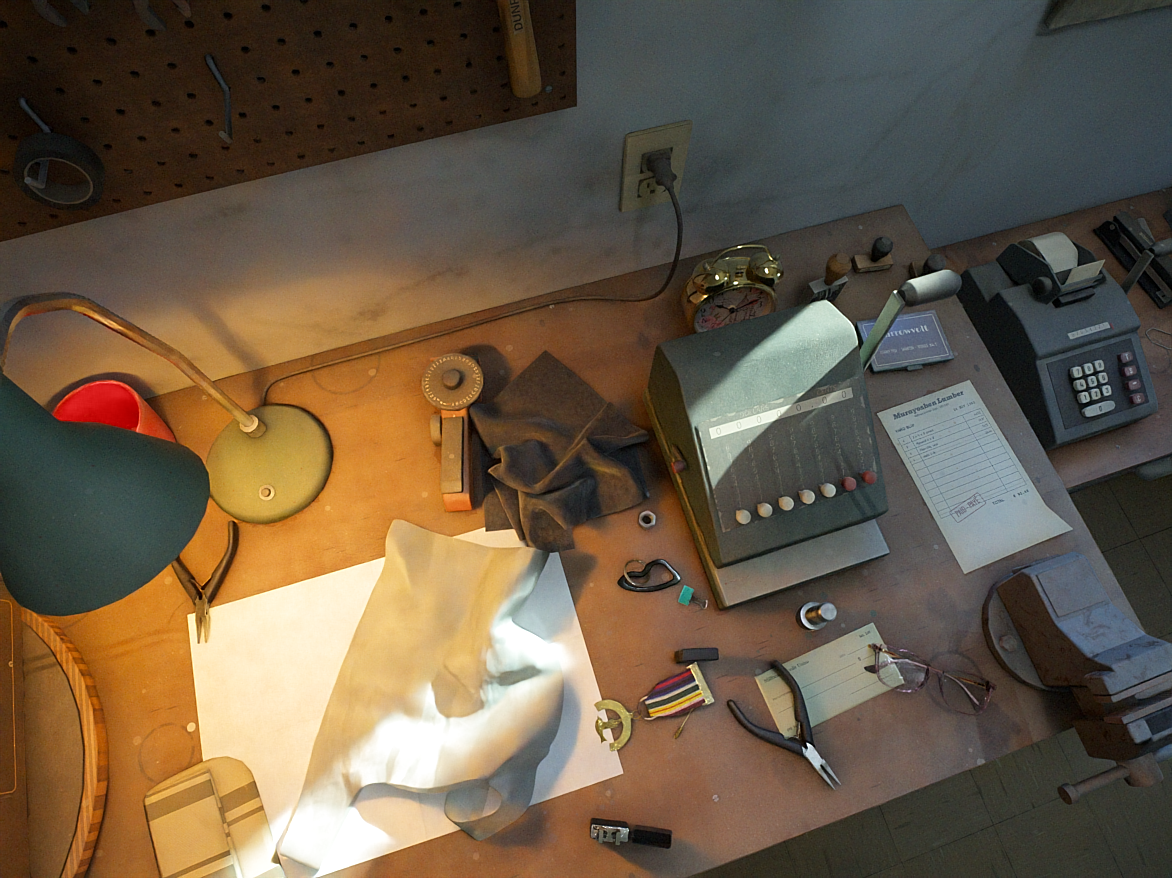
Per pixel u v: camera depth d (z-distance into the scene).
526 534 0.758
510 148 0.643
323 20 0.452
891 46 0.668
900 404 0.843
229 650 0.723
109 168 0.503
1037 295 0.966
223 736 0.693
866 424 0.693
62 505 0.392
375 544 0.769
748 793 0.684
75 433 0.408
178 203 0.581
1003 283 1.011
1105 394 0.938
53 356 0.709
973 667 0.731
